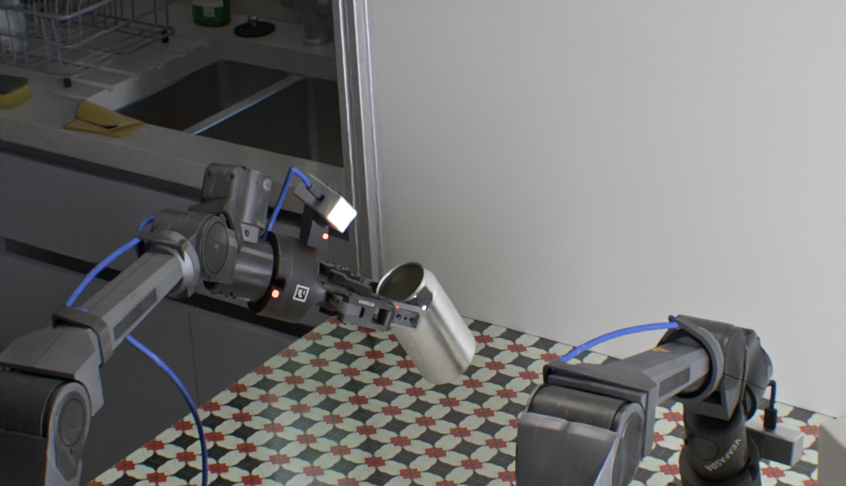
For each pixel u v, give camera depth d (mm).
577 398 1425
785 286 2267
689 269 2342
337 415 2367
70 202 3223
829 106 2155
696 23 2225
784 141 2205
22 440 1498
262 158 2975
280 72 3484
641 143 2325
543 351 2485
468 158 2497
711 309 2342
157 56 3464
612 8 2288
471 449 2272
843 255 2206
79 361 1529
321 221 1835
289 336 3025
